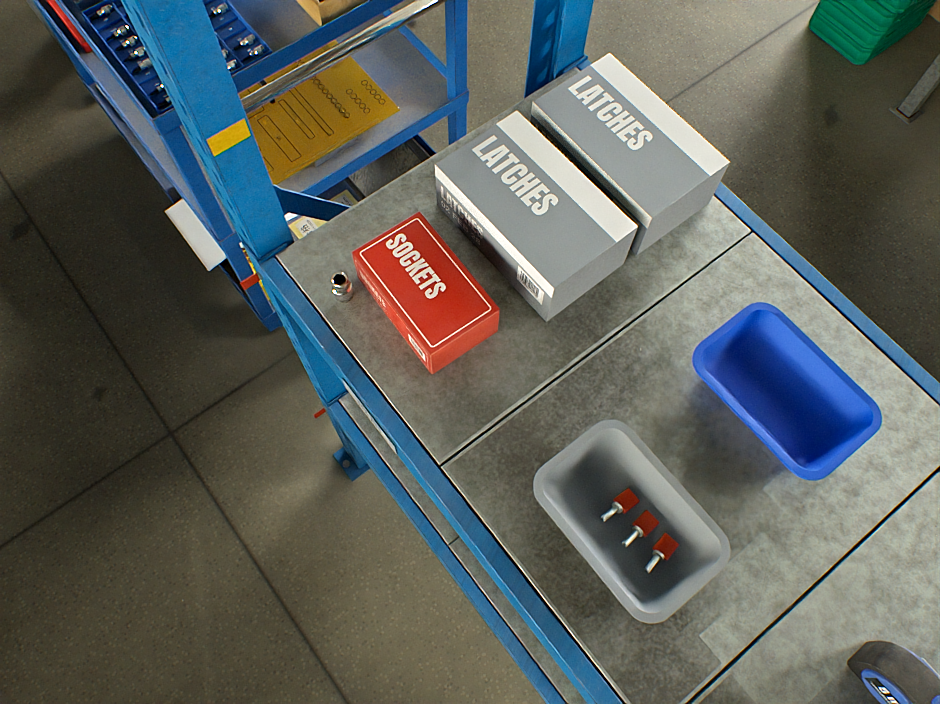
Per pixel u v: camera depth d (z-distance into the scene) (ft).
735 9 7.692
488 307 2.668
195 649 5.343
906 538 2.544
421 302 2.675
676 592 2.399
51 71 7.349
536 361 2.786
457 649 5.349
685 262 2.949
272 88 3.568
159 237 6.636
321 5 3.841
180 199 6.127
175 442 5.923
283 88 3.592
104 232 6.653
